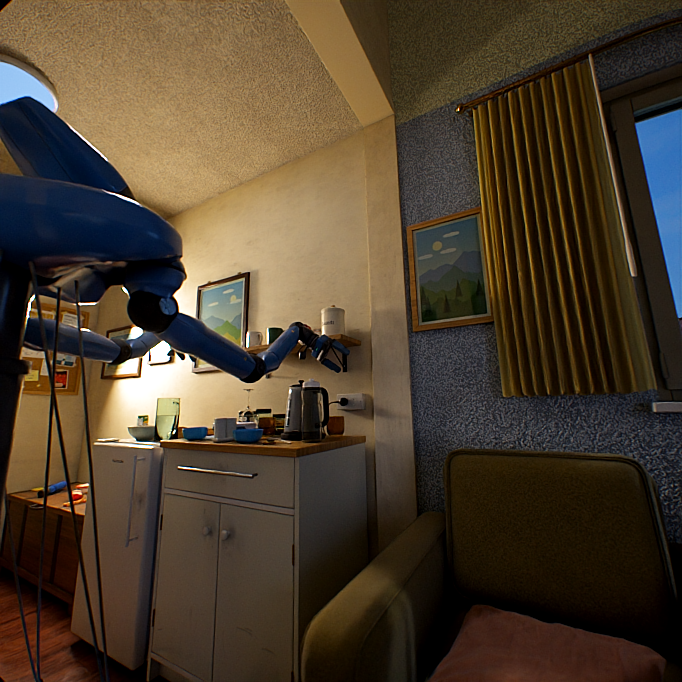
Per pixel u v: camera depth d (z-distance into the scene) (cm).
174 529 127.9
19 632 148.9
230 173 209.2
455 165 148.8
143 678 123.4
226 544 114.2
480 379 129.6
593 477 86.1
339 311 152.3
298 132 179.0
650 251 114.7
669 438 101.0
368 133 173.1
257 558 107.1
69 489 65.7
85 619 139.6
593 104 121.2
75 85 150.6
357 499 134.8
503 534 90.9
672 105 121.2
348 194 175.7
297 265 185.0
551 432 115.7
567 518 86.3
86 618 139.4
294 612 97.7
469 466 101.2
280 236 195.0
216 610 111.8
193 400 209.3
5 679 116.6
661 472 100.6
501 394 125.2
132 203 64.4
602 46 121.7
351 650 55.7
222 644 108.4
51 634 148.3
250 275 202.0
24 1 115.8
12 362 61.5
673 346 107.9
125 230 62.8
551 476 90.6
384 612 65.0
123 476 142.7
